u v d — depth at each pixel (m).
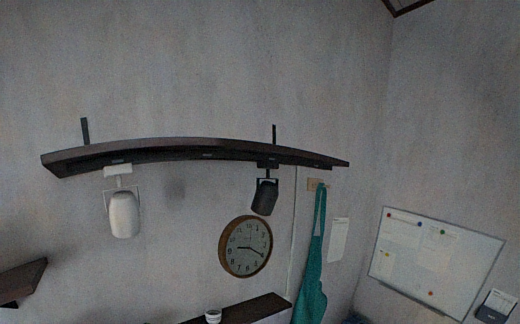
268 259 0.978
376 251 1.374
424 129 0.722
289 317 1.361
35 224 0.532
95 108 0.435
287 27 0.446
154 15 0.326
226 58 0.471
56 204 0.535
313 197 0.962
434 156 0.749
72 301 0.710
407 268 1.187
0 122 0.337
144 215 0.683
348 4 0.426
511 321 0.639
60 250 0.610
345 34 0.510
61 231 0.583
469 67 0.405
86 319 0.768
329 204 1.037
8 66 0.270
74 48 0.312
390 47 0.604
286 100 0.633
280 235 0.992
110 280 0.743
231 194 0.778
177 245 0.794
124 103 0.460
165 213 0.711
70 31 0.282
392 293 1.365
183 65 0.447
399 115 0.796
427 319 1.146
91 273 0.697
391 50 0.615
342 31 0.498
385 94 0.778
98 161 0.355
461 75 0.446
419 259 1.084
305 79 0.599
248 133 0.665
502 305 0.668
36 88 0.333
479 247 0.713
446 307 0.991
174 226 0.751
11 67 0.275
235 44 0.447
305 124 0.725
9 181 0.432
